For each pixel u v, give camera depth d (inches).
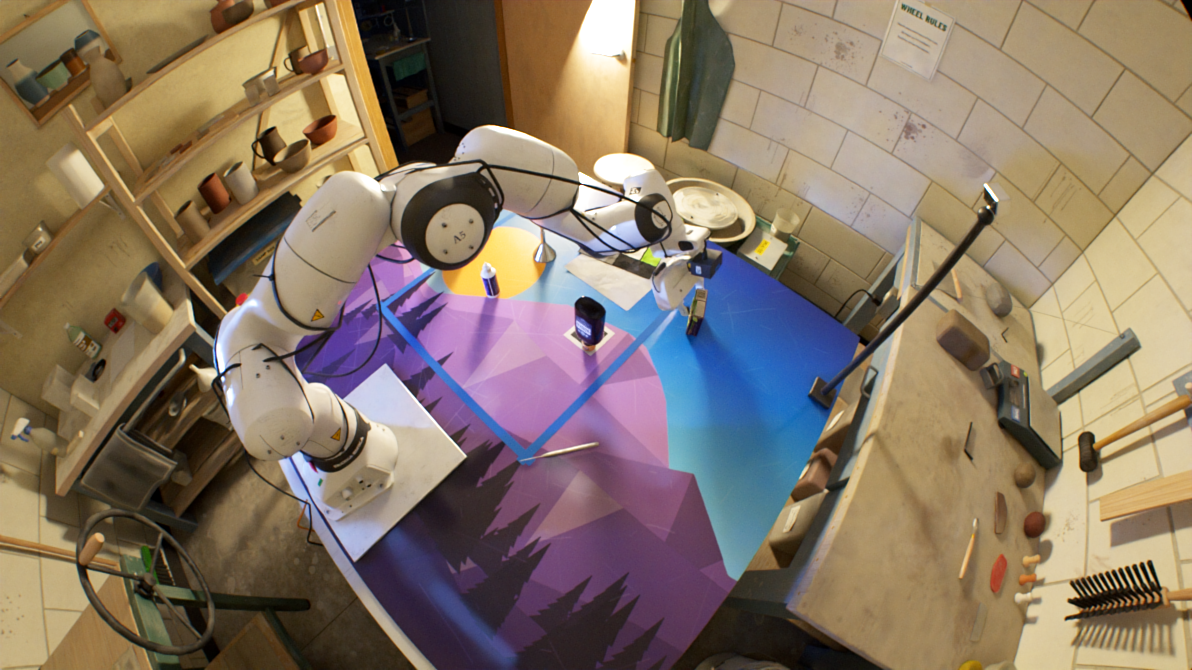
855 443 28.53
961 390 26.63
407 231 14.31
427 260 15.06
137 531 33.43
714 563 23.01
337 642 39.17
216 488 49.85
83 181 18.36
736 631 42.46
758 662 31.36
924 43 26.93
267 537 46.71
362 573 21.86
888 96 36.29
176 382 41.46
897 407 26.00
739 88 52.26
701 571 22.74
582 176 47.52
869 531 20.69
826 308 69.15
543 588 22.23
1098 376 16.52
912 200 43.47
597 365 31.79
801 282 69.93
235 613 37.78
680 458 27.37
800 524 37.34
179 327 32.65
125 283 33.33
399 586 21.65
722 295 36.27
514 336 33.33
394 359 31.88
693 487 26.12
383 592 21.28
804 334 33.78
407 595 21.35
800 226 62.25
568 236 26.76
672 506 25.38
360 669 37.35
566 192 19.48
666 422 28.99
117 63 16.30
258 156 43.82
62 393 22.25
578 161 83.71
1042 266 29.75
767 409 29.50
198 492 43.76
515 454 27.49
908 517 20.83
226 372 13.24
